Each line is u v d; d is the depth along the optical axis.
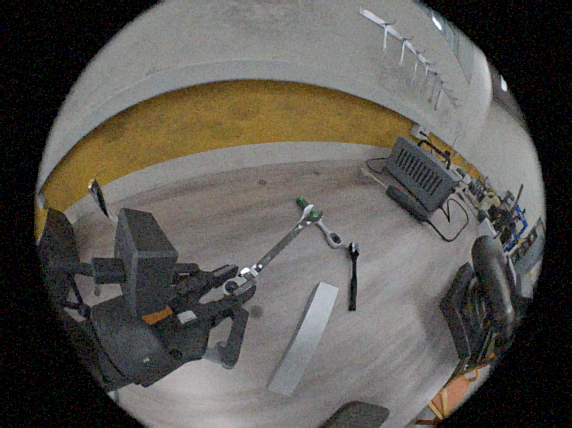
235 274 0.188
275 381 0.134
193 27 0.103
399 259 0.333
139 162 0.314
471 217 0.596
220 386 0.129
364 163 0.660
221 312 0.117
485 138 1.168
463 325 0.149
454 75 0.281
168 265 0.053
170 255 0.053
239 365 0.164
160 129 0.288
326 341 0.208
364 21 0.157
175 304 0.099
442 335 0.183
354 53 0.279
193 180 0.434
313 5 0.116
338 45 0.252
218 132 0.383
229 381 0.140
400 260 0.331
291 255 0.315
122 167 0.284
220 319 0.122
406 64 0.303
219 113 0.341
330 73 0.308
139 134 0.257
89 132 0.120
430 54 0.214
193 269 0.144
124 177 0.309
